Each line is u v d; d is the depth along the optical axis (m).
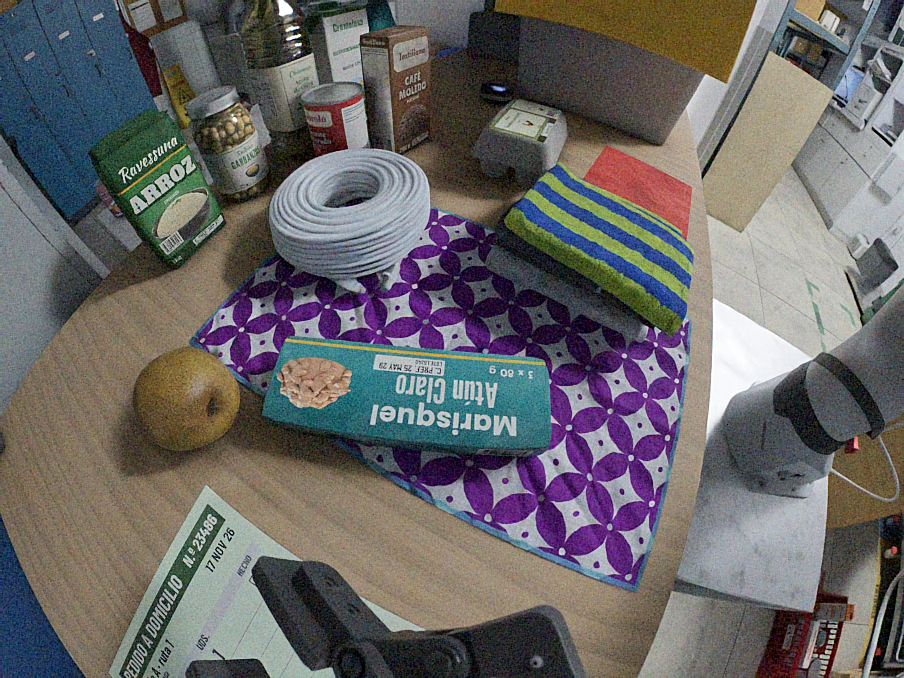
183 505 0.188
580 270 0.253
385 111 0.373
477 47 0.753
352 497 0.207
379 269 0.298
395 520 0.201
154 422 0.161
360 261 0.282
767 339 0.465
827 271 1.787
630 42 0.362
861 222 1.842
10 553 0.134
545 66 0.510
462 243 0.340
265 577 0.071
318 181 0.311
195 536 0.176
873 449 0.515
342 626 0.063
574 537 0.196
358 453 0.224
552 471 0.222
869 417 0.176
